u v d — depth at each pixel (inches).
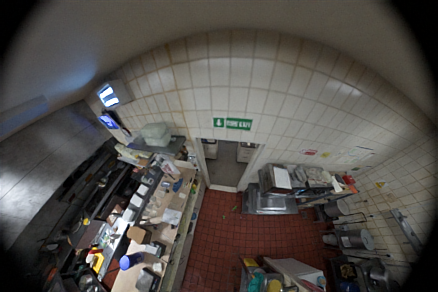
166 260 24.85
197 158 50.37
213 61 17.21
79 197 39.89
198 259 47.88
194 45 14.59
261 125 28.57
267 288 17.58
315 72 12.19
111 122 35.65
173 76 21.08
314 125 22.17
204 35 12.71
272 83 18.10
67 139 23.00
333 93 13.22
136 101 28.79
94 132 39.82
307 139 27.06
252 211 50.94
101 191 55.74
